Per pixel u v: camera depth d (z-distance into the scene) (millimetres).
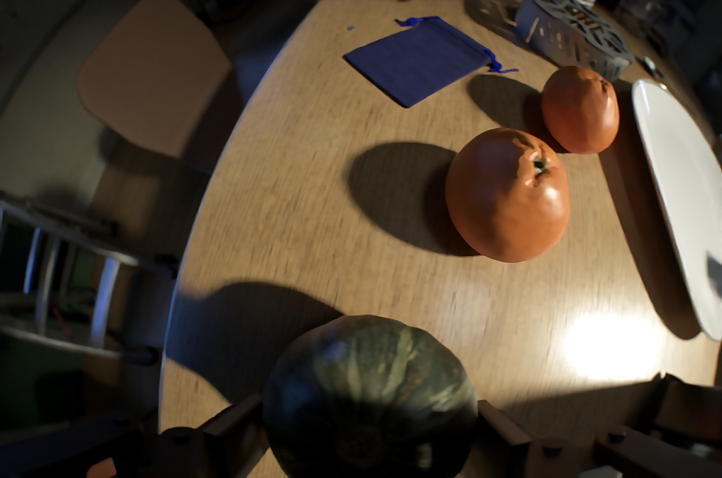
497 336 108
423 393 56
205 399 111
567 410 92
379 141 138
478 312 112
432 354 65
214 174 144
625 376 89
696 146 102
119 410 761
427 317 114
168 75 396
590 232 114
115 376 809
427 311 114
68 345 439
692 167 105
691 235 93
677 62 747
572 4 120
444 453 50
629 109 134
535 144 73
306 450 53
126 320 875
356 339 66
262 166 141
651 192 114
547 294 110
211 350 118
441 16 169
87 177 1026
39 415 376
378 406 55
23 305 360
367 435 54
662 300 95
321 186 134
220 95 542
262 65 558
